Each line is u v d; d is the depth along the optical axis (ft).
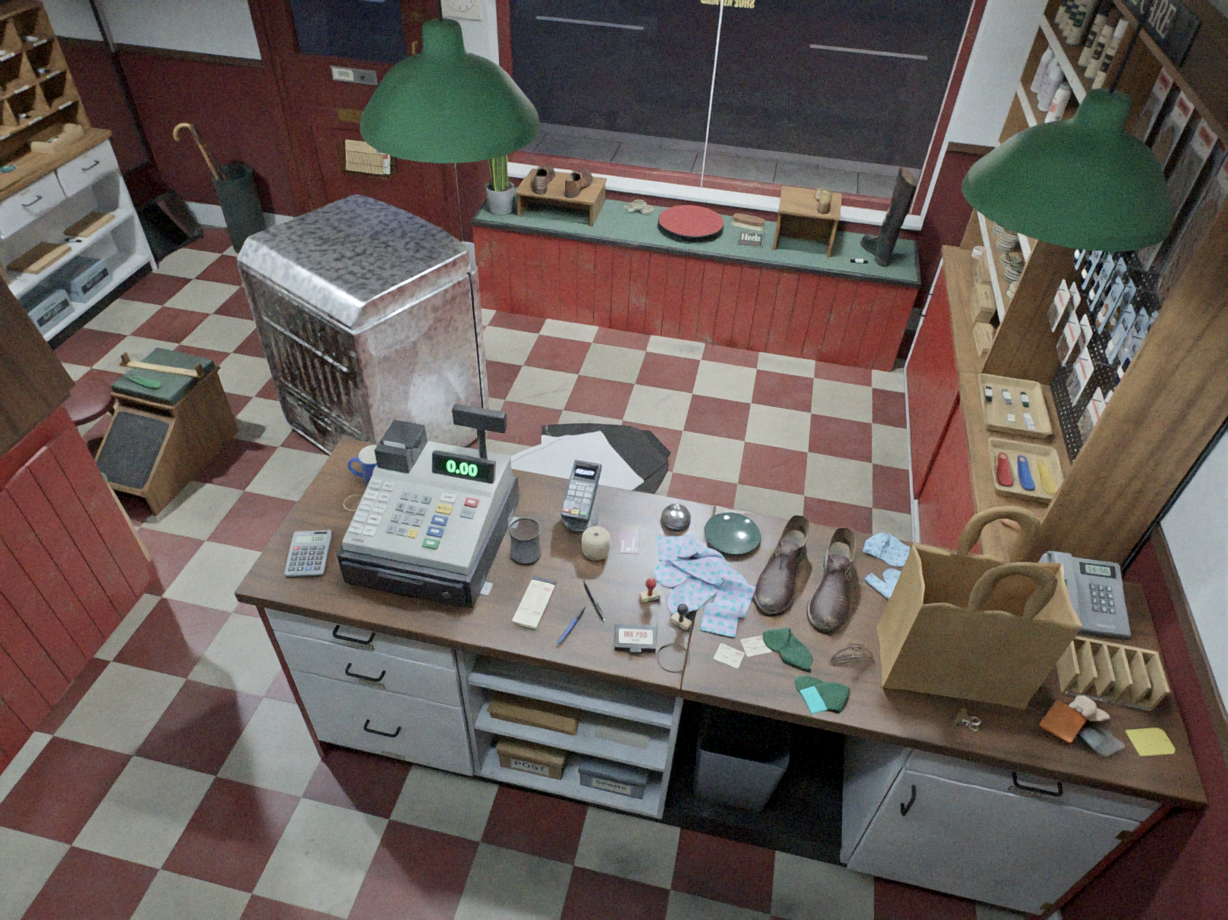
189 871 8.177
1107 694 6.425
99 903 7.943
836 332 14.235
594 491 7.361
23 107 13.545
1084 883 7.240
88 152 13.995
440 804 8.740
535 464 12.516
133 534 10.179
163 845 8.348
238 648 10.039
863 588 7.158
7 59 13.032
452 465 7.033
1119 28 8.039
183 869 8.189
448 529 6.815
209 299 15.490
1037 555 7.703
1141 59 7.682
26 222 13.072
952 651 6.073
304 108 15.248
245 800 8.704
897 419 13.608
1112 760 6.075
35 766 8.896
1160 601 6.971
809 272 13.534
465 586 6.682
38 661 8.793
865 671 6.554
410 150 4.530
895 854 7.651
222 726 9.298
